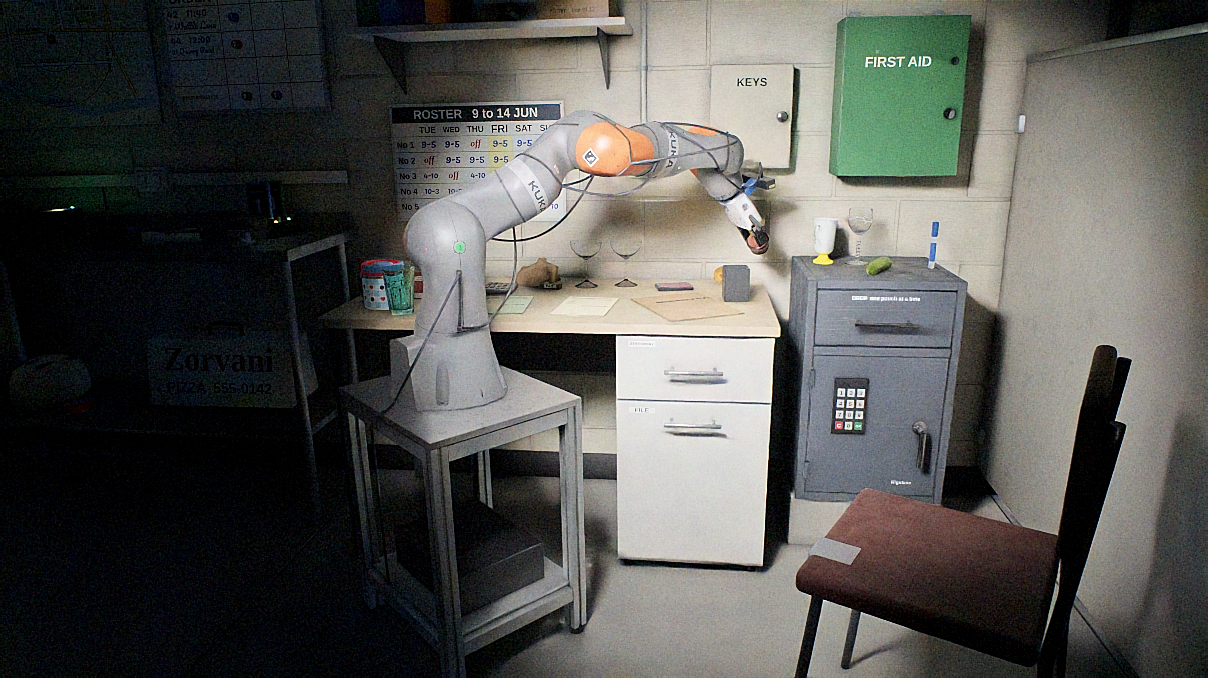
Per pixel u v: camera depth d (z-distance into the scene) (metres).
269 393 2.496
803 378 2.147
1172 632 1.468
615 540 2.349
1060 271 1.986
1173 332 1.496
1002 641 1.153
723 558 2.129
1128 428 1.650
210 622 1.974
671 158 1.722
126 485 2.747
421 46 2.421
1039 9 2.168
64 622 1.971
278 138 2.564
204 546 2.339
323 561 2.253
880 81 2.139
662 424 2.041
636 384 2.020
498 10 2.122
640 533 2.140
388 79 2.463
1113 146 1.731
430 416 1.657
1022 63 2.216
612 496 2.627
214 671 1.792
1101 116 1.785
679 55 2.331
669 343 1.977
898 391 2.125
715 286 2.388
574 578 1.865
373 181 2.563
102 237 2.316
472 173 2.499
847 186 2.374
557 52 2.374
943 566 1.340
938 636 1.211
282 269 2.238
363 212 2.598
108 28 2.523
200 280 2.748
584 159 1.740
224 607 2.036
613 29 2.188
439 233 1.600
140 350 2.861
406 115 2.474
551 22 2.103
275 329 2.763
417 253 1.633
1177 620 1.454
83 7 2.514
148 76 2.552
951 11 2.200
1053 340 2.019
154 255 2.258
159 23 2.510
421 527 1.948
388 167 2.544
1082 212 1.873
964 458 2.566
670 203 2.458
